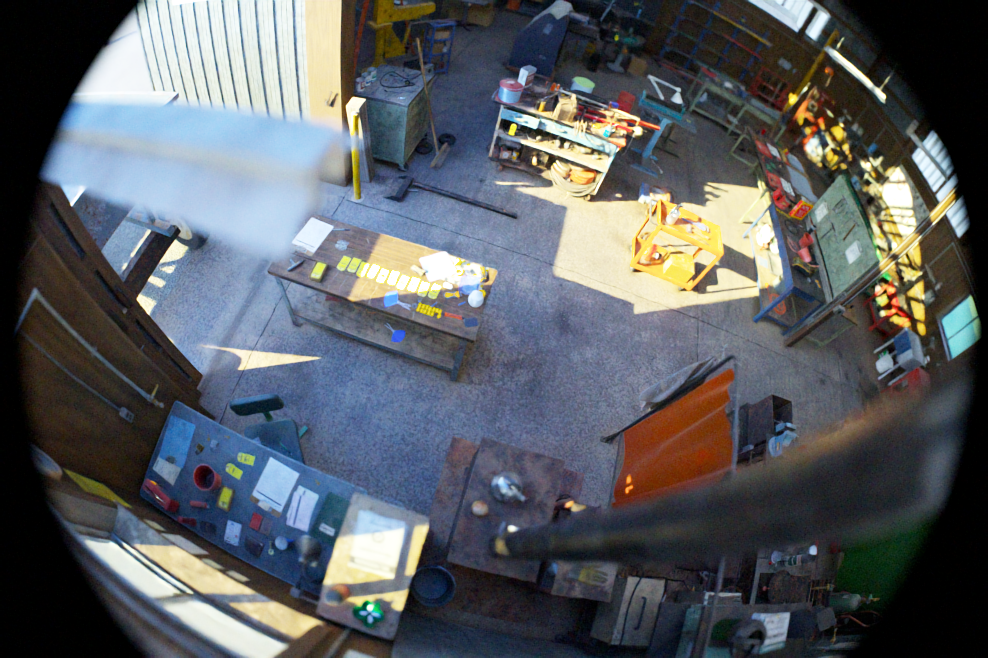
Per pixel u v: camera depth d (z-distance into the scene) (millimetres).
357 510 1836
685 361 4223
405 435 3353
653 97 4900
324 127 607
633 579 2335
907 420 268
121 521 1342
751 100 6331
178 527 1884
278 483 2290
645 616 2215
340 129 612
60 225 1234
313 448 3138
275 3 2583
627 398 3891
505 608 2822
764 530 451
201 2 2479
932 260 4315
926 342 4282
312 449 3133
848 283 3674
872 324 5510
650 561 762
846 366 4820
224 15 2654
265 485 2263
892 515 265
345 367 3515
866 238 3429
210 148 555
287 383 3335
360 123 3612
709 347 4379
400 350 3454
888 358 4912
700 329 4469
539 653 2161
